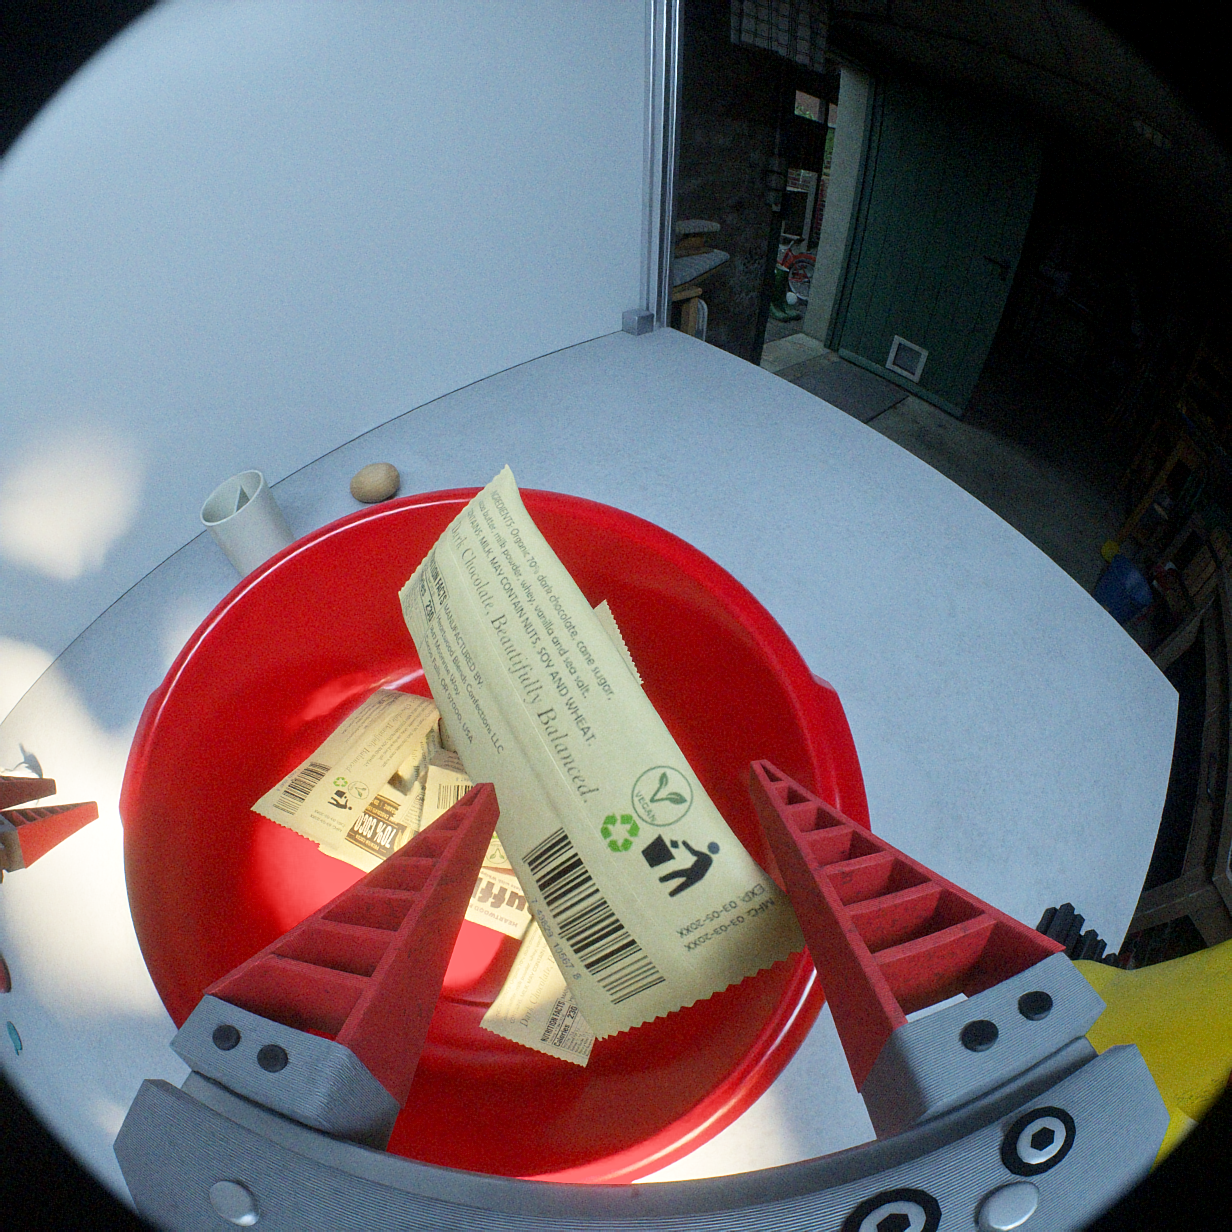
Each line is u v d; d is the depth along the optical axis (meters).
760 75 1.071
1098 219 2.259
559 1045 0.205
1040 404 2.820
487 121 0.383
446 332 0.580
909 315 2.256
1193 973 0.063
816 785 0.200
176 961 0.137
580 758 0.108
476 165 0.426
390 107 0.302
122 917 0.223
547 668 0.119
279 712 0.304
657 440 0.570
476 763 0.127
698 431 0.584
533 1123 0.145
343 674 0.346
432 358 0.594
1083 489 2.155
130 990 0.183
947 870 0.286
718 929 0.087
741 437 0.579
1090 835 0.279
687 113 1.114
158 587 0.444
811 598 0.433
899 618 0.421
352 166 0.336
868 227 2.044
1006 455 2.254
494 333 0.630
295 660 0.307
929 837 0.303
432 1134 0.127
